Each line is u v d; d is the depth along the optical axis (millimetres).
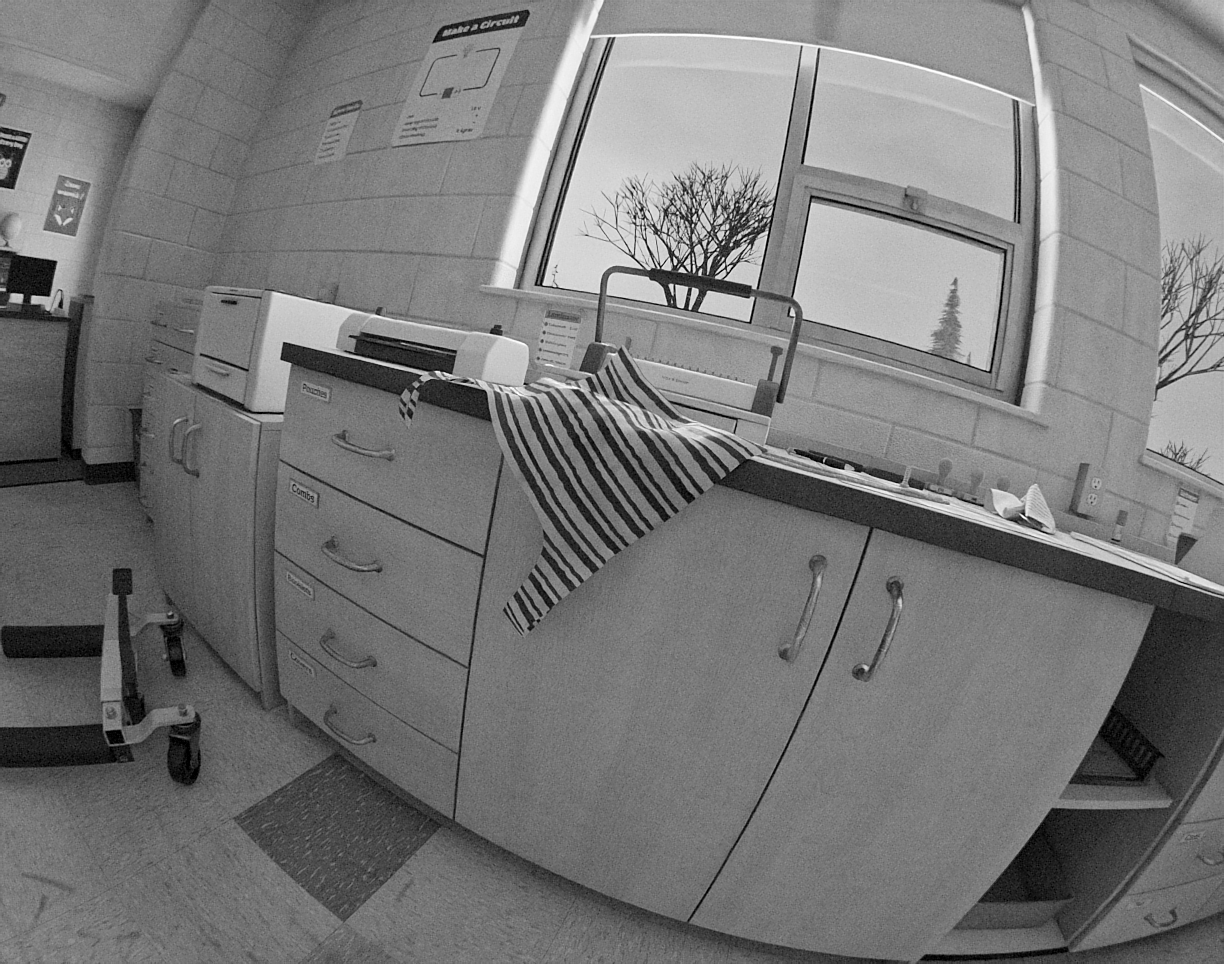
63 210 2181
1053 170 813
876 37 963
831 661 493
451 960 466
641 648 560
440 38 1307
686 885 560
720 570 527
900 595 441
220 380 826
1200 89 523
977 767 435
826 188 1103
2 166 1265
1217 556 456
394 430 656
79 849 260
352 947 421
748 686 523
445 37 1300
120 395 1456
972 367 1034
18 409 1073
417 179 1341
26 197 1694
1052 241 841
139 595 968
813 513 494
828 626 493
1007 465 905
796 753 507
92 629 634
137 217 1284
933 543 433
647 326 1144
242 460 760
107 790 408
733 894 538
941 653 453
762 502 510
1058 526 835
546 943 548
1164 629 539
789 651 469
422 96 1330
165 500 917
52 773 335
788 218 1141
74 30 518
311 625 753
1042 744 406
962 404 934
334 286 1442
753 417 619
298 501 739
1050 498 870
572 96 1294
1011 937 424
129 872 303
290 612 773
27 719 374
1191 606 315
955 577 448
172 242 1512
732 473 494
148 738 583
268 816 593
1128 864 345
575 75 1264
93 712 533
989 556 414
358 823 677
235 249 1703
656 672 556
